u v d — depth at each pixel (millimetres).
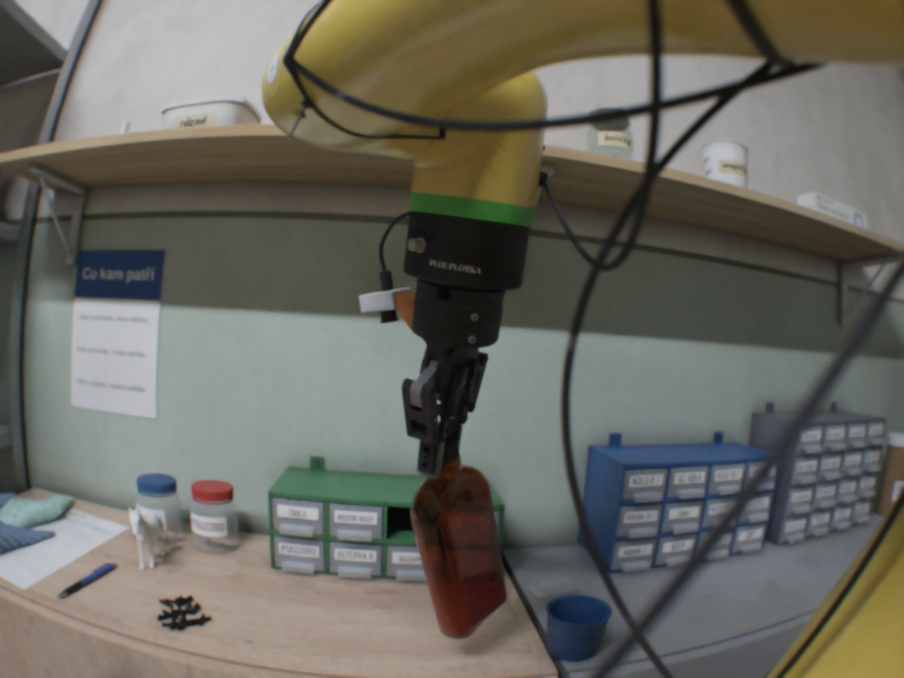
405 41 194
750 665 479
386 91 229
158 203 785
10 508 545
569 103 873
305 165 726
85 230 765
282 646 473
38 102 734
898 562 154
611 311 884
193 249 796
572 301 875
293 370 820
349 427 832
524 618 593
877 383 986
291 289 819
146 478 687
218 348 804
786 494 782
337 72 230
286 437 819
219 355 804
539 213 867
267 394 815
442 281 384
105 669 384
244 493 810
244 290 809
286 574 660
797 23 89
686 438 907
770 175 932
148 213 782
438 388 422
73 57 718
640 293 891
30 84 727
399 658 484
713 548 88
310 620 543
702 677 469
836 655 162
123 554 595
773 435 849
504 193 367
